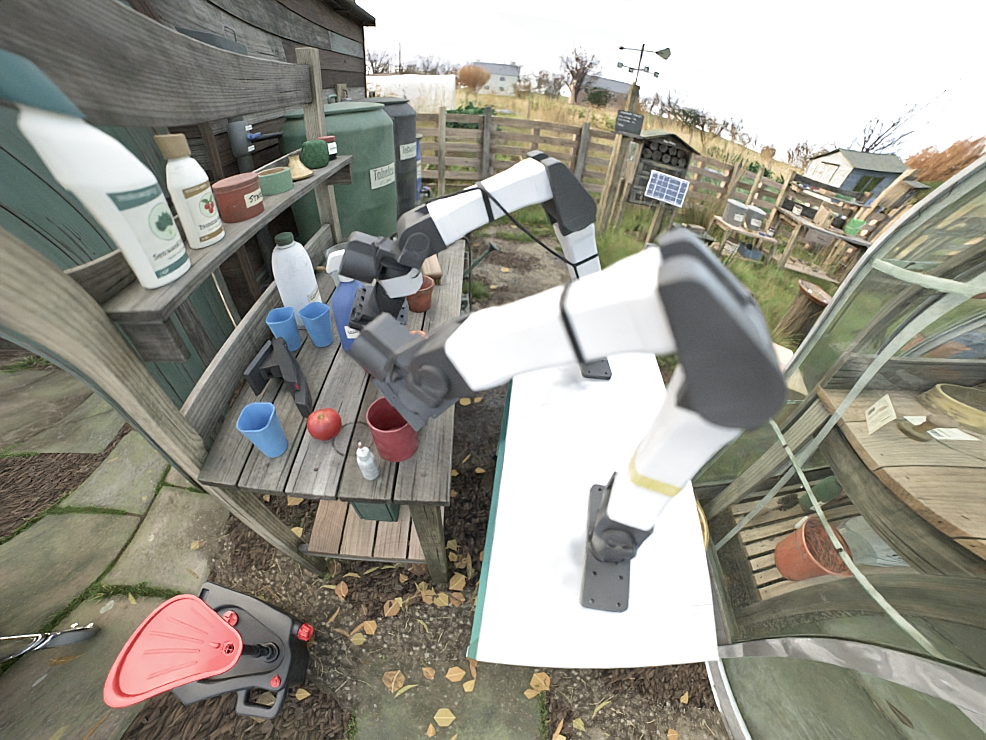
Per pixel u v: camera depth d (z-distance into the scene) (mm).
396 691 848
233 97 514
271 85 622
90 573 928
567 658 363
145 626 600
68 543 986
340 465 588
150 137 929
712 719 793
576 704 847
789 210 3350
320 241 1094
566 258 608
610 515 361
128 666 557
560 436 621
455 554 1212
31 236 633
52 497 1098
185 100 417
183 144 366
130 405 394
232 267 1439
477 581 1150
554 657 364
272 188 656
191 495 1215
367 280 508
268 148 1413
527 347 265
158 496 1173
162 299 356
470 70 40118
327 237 1149
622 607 405
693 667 912
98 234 757
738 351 172
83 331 307
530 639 381
